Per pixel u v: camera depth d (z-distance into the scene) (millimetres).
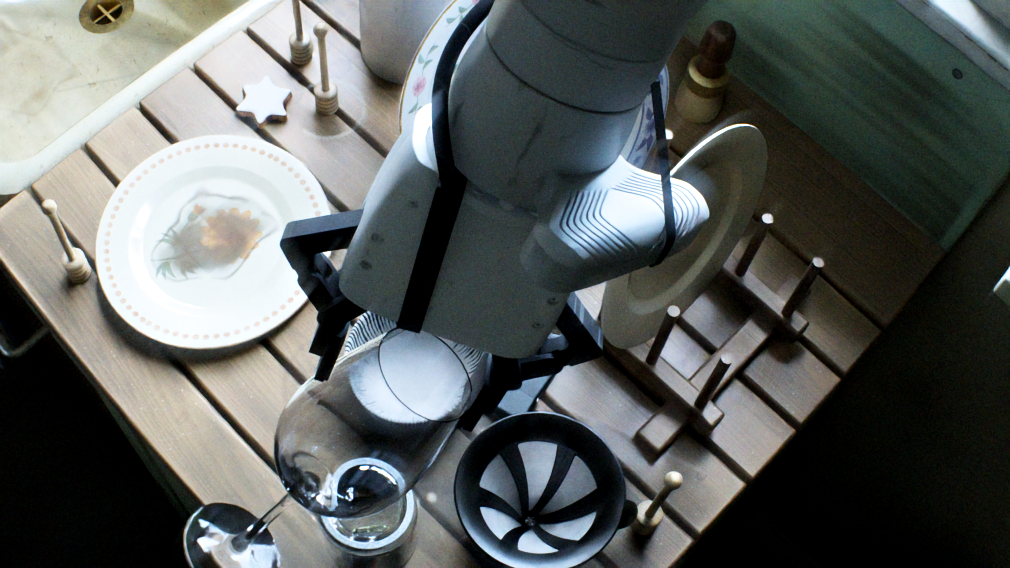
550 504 831
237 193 949
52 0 1399
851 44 908
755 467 879
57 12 1390
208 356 889
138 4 1402
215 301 902
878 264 972
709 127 1023
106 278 896
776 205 991
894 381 1196
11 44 1363
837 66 938
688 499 864
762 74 1020
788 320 906
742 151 827
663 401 902
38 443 1768
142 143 975
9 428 1774
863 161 991
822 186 1004
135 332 893
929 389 1155
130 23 1387
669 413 882
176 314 888
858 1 870
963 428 1150
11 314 1868
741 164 841
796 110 1017
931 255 981
